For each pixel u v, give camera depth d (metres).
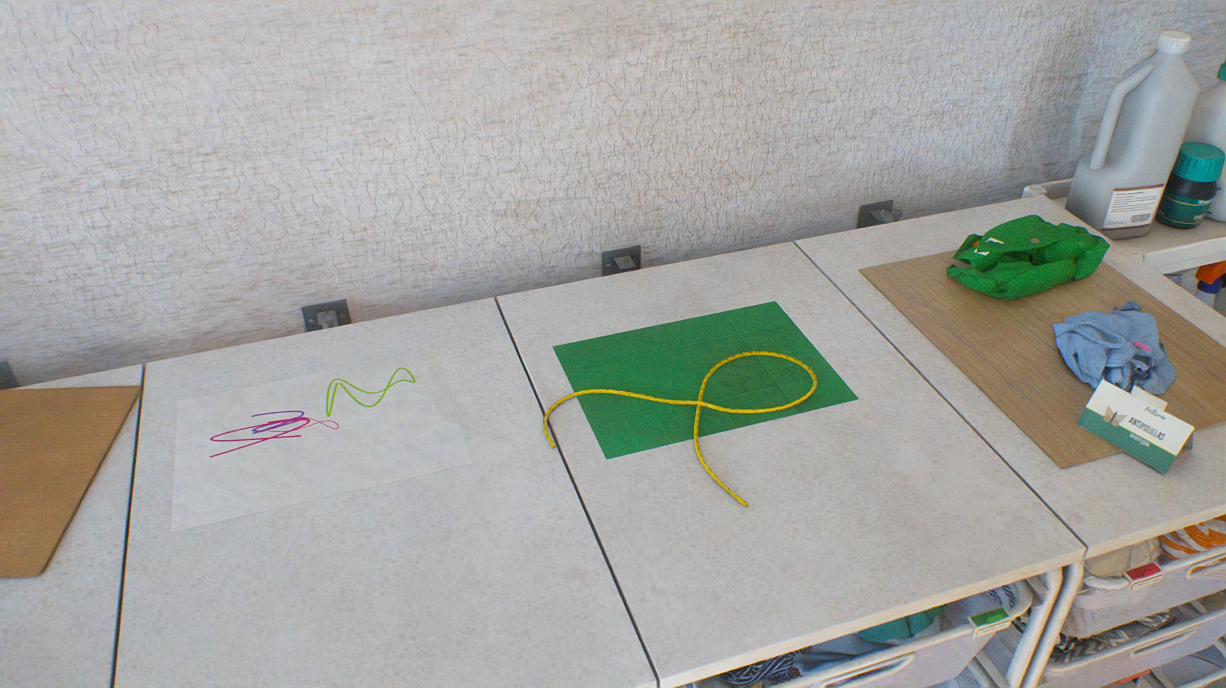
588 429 1.033
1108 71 1.523
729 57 1.295
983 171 1.557
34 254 1.145
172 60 1.074
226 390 1.095
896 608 0.838
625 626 0.825
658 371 1.113
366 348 1.157
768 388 1.086
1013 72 1.463
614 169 1.336
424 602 0.848
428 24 1.143
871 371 1.109
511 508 0.940
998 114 1.500
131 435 1.033
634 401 1.070
